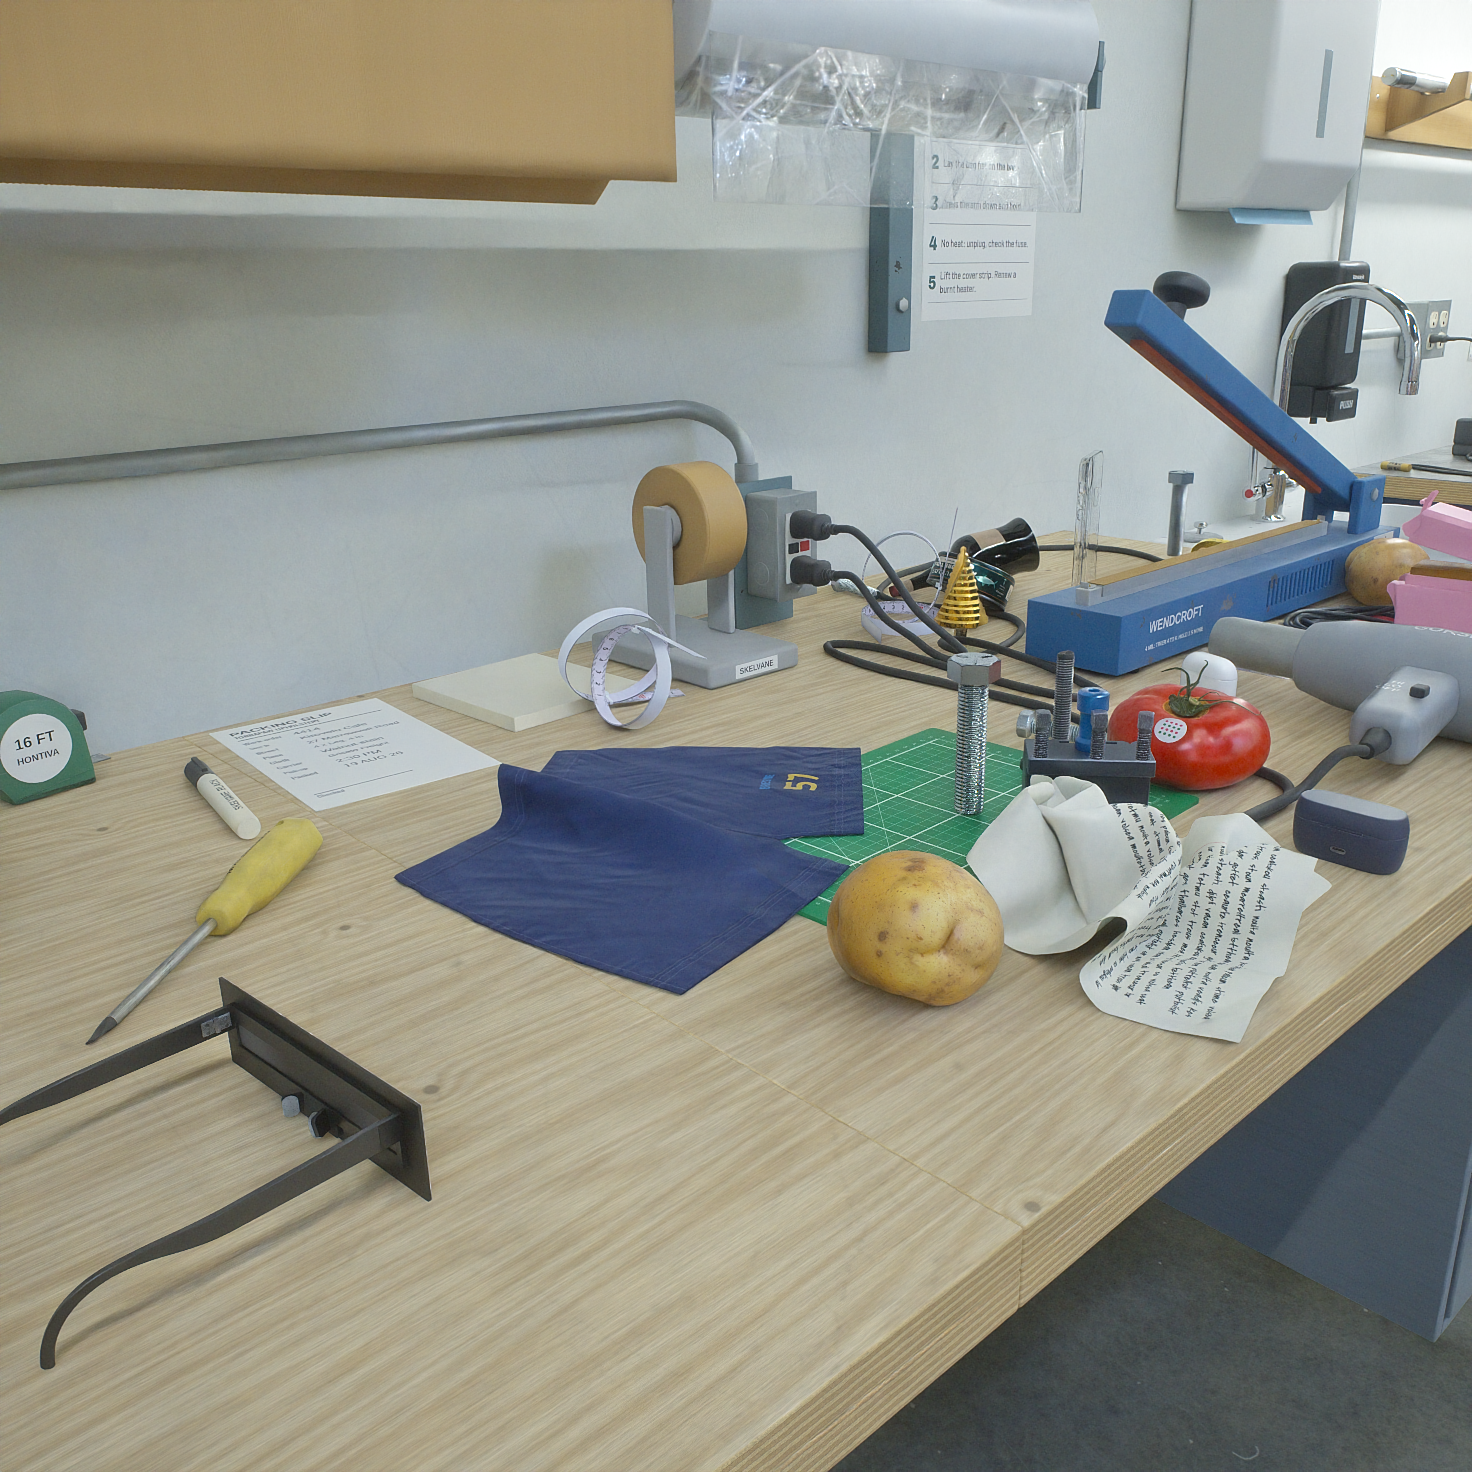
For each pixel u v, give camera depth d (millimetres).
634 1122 550
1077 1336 1639
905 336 1490
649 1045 606
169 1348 438
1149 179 1791
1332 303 1979
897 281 1461
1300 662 1024
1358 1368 1583
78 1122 558
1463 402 2718
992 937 605
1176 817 847
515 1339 438
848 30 981
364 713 1086
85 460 951
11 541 947
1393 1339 1625
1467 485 2207
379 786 926
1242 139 1750
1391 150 2250
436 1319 447
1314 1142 1160
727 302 1343
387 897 758
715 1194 506
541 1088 575
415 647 1190
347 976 672
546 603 1276
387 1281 465
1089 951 682
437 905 747
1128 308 1088
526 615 1263
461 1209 501
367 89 732
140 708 1036
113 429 976
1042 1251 501
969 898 609
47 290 926
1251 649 1060
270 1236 488
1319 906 725
